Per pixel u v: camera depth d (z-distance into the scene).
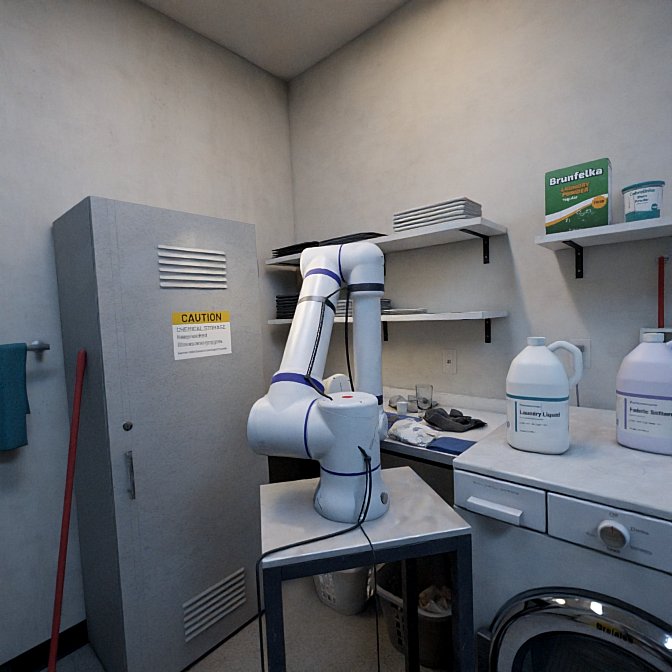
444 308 1.891
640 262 1.379
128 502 1.338
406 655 1.252
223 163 2.159
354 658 1.534
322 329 1.175
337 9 1.923
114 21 1.738
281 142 2.473
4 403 1.370
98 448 1.371
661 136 1.317
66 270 1.473
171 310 1.448
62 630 1.606
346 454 0.927
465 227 1.510
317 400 1.013
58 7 1.581
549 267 1.573
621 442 1.023
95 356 1.319
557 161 1.527
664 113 1.308
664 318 1.346
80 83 1.641
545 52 1.527
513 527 0.902
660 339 0.988
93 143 1.679
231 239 1.640
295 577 0.805
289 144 2.524
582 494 0.801
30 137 1.516
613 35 1.383
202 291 1.541
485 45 1.675
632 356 1.005
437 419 1.541
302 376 1.058
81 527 1.598
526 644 0.868
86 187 1.660
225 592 1.627
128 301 1.334
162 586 1.429
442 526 0.887
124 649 1.347
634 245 1.387
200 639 1.545
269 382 2.413
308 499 1.045
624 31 1.362
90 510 1.493
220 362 1.604
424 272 1.948
